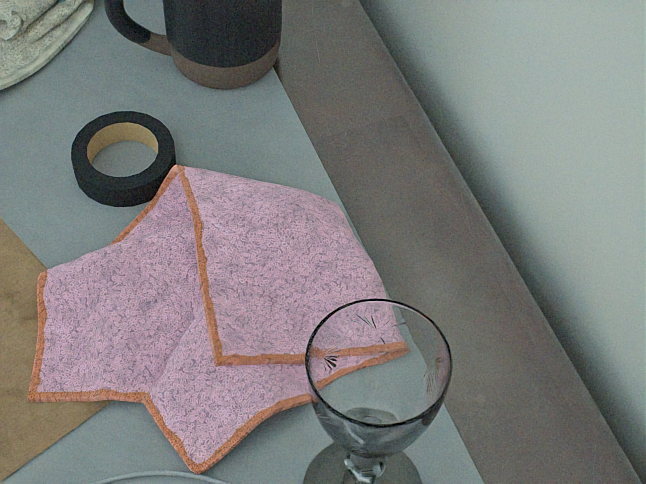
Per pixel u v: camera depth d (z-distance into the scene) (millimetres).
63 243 803
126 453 716
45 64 897
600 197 736
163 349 743
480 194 919
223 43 841
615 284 750
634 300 733
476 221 824
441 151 861
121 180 810
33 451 713
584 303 801
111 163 844
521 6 762
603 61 685
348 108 881
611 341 779
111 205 821
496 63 823
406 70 993
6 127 861
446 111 936
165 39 883
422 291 790
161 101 878
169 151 826
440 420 733
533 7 747
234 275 751
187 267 774
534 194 826
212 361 723
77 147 826
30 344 756
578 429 734
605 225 740
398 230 818
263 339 740
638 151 677
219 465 713
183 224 791
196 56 857
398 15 974
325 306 762
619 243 730
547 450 725
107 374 735
